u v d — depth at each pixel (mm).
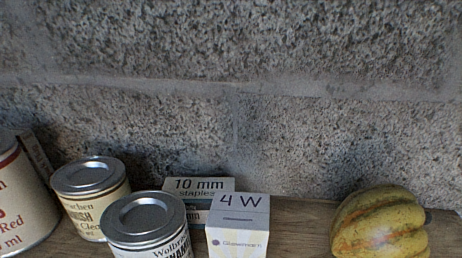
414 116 293
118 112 334
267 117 314
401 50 256
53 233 327
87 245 313
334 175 355
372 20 244
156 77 300
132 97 319
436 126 297
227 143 344
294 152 340
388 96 284
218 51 276
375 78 275
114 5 261
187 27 265
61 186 276
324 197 381
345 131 314
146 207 256
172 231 228
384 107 291
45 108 343
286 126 318
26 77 318
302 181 368
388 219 220
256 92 297
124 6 260
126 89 313
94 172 301
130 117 337
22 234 294
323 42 260
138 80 304
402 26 244
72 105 335
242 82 294
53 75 313
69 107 338
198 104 315
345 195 375
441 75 266
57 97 331
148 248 224
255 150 345
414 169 335
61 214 352
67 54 297
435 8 233
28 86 326
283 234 329
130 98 320
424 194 358
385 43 254
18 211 282
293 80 284
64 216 350
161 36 274
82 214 287
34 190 297
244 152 348
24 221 291
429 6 233
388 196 230
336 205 373
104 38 282
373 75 273
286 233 331
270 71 283
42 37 289
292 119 312
